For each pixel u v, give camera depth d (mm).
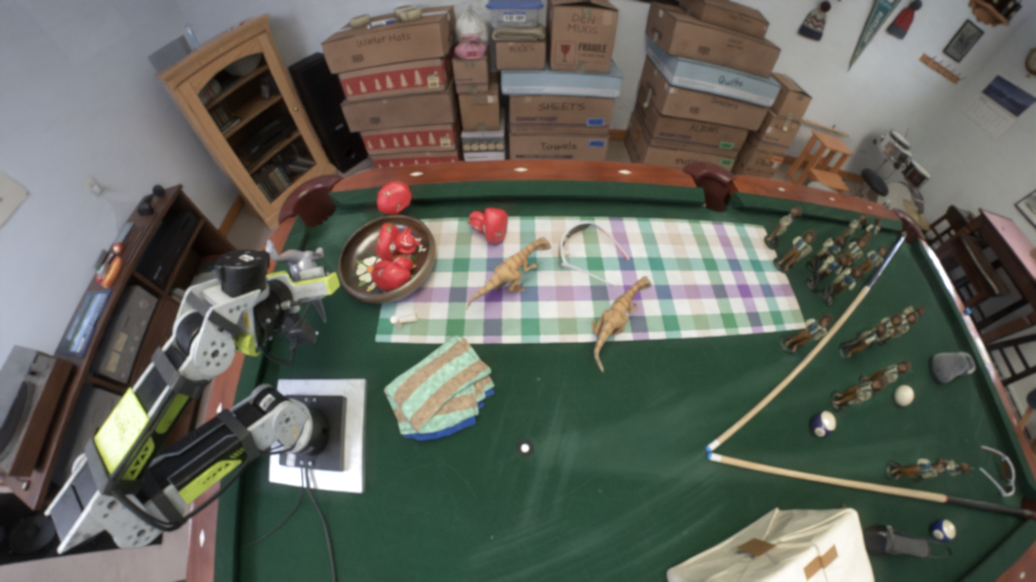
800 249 629
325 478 467
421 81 1427
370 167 2068
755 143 1748
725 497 456
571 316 648
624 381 580
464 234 756
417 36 1208
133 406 183
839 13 1037
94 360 675
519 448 522
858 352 577
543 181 789
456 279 694
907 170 1532
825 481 427
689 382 574
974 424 408
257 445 343
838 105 1600
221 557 337
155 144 1089
